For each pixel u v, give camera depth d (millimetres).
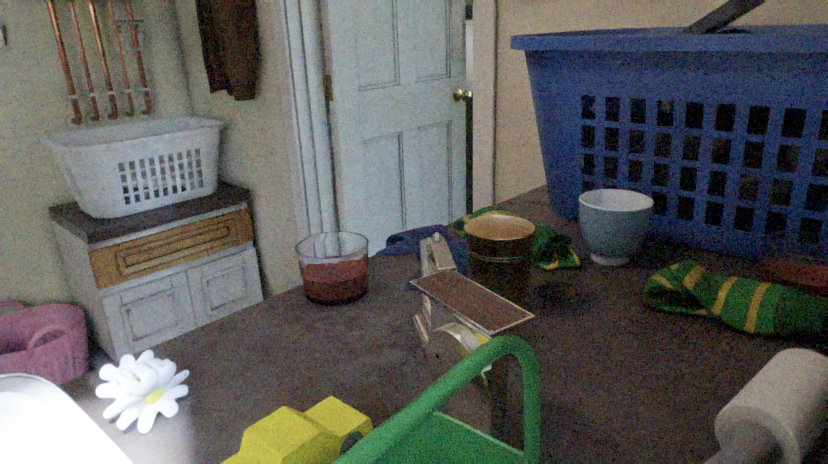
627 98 714
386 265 724
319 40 1910
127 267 1986
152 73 2296
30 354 1840
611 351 521
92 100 2094
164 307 2117
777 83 598
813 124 592
